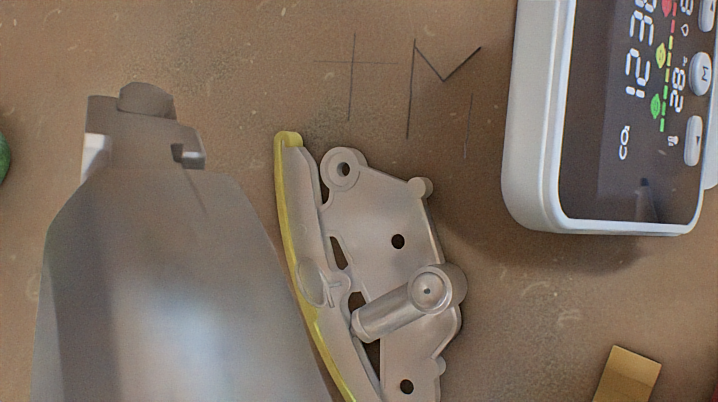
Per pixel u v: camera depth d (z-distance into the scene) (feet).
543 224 0.606
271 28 1.018
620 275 0.860
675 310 0.839
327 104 0.988
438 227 0.935
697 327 0.832
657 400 0.845
